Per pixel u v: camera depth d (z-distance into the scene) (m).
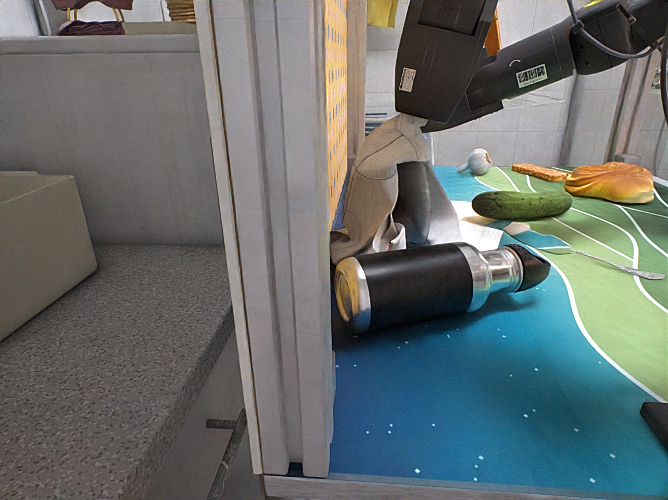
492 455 0.275
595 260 0.538
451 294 0.385
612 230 0.630
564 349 0.374
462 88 0.446
